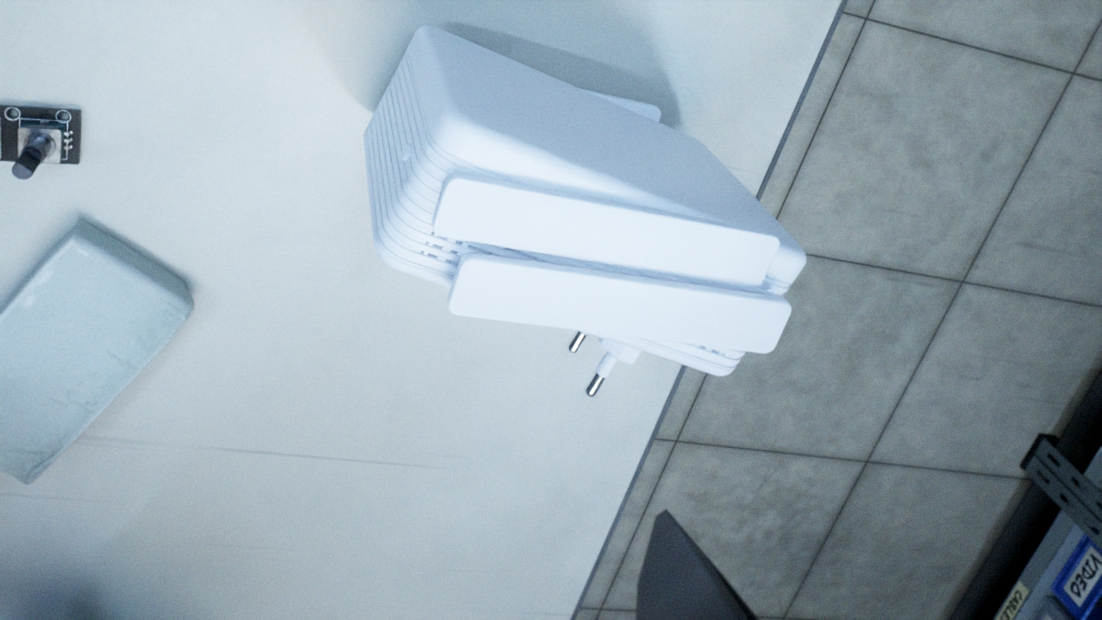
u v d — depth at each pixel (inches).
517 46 10.54
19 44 9.51
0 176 9.98
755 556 58.69
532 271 7.45
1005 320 55.21
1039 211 52.58
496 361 12.10
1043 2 47.47
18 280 10.46
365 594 13.17
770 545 58.58
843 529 59.31
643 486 54.67
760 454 55.49
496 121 7.63
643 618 2.63
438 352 11.88
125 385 10.60
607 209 7.57
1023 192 51.85
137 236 10.53
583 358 12.35
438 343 11.83
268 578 12.73
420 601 13.42
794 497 57.39
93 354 10.43
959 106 48.88
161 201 10.43
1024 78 49.00
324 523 12.56
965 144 49.87
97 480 11.63
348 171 10.72
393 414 12.11
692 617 2.39
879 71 47.16
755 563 58.93
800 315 52.10
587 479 13.15
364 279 11.28
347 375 11.75
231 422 11.68
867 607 62.62
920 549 61.44
